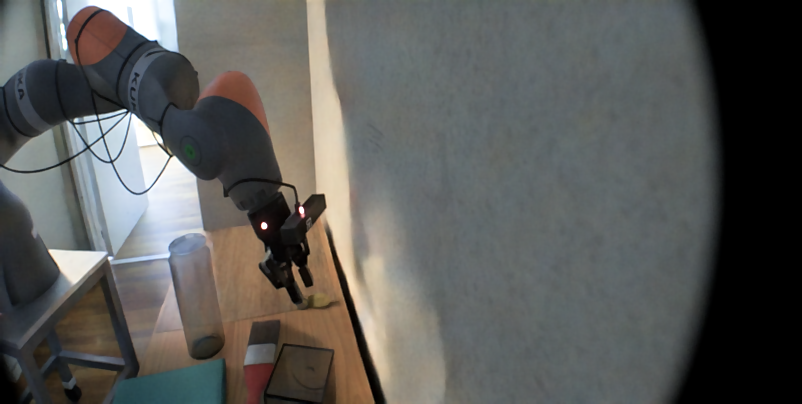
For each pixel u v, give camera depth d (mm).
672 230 97
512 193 181
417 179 309
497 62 184
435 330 295
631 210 113
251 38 1052
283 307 655
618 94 114
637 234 110
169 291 704
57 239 1666
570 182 141
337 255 844
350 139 581
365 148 485
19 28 1390
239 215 1194
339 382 506
